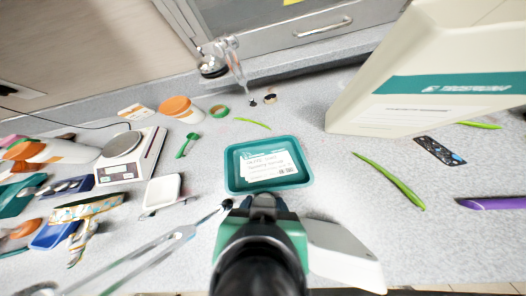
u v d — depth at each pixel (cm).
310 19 22.2
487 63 7.0
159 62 27.8
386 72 9.4
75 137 40.5
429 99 10.5
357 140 21.3
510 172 15.2
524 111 18.7
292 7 99.2
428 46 6.8
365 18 23.3
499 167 15.7
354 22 23.7
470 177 15.7
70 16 18.8
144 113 37.4
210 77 25.3
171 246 8.9
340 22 23.4
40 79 27.8
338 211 16.3
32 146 24.2
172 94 36.3
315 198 17.7
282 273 5.0
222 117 31.2
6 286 19.1
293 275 5.9
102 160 25.4
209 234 17.7
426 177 16.5
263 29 22.7
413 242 13.5
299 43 26.3
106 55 24.8
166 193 22.4
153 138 27.7
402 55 8.2
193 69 30.4
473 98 9.5
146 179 23.8
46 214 25.3
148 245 8.7
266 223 8.1
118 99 35.2
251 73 25.2
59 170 32.5
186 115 27.8
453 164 16.7
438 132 19.4
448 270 12.1
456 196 14.9
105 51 24.1
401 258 13.1
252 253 5.9
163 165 26.6
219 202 19.9
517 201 13.0
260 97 33.3
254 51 26.6
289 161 20.7
